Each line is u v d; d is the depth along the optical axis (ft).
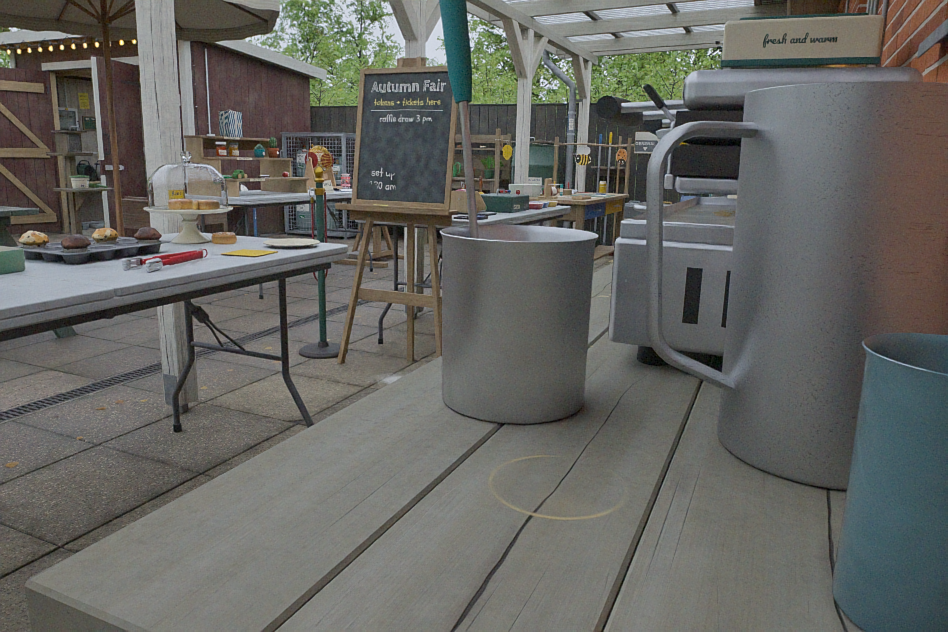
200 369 10.957
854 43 6.024
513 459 1.295
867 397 0.810
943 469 0.728
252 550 0.971
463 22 1.570
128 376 10.518
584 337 1.507
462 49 1.572
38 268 5.603
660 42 23.518
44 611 0.874
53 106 27.634
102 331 13.121
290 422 8.915
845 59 6.071
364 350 12.286
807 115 1.102
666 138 1.212
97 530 6.184
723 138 1.726
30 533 6.102
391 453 1.308
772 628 0.830
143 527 1.022
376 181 10.948
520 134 19.552
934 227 1.069
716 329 1.767
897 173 1.051
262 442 8.261
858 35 6.000
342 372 10.998
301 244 7.100
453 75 1.582
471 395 1.477
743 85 1.689
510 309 1.403
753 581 0.926
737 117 1.703
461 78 1.579
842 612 0.862
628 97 38.459
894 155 1.047
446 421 1.475
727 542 1.022
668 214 2.530
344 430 1.412
